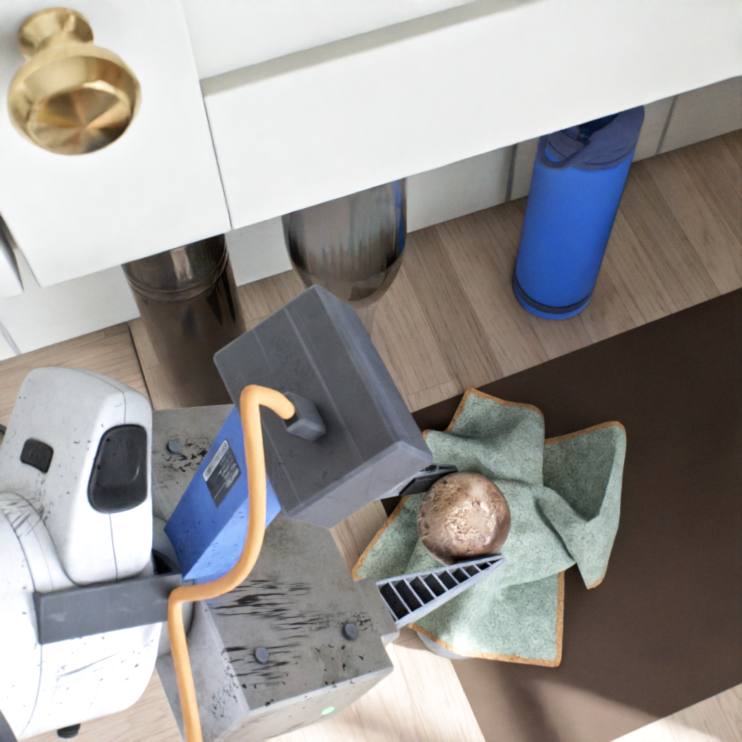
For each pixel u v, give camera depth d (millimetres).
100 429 389
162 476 455
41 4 288
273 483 364
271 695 420
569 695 829
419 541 859
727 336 967
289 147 372
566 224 850
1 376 963
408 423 373
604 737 815
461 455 877
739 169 1050
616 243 1014
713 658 839
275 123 359
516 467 875
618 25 377
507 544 820
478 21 352
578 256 887
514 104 395
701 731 815
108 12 298
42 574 378
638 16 377
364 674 449
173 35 313
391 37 348
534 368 956
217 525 402
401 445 352
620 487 873
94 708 401
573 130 764
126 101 284
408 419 376
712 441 922
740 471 909
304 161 381
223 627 427
